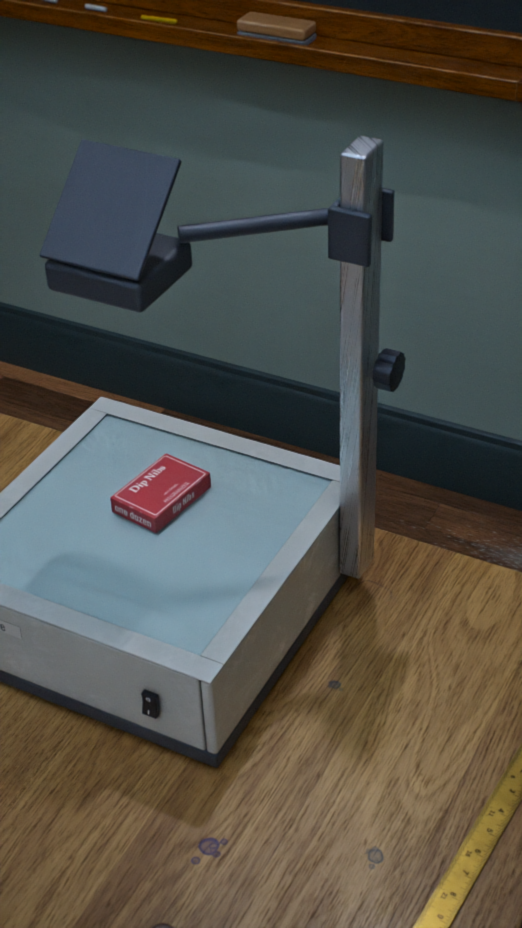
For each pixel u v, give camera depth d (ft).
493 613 4.675
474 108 7.516
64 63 8.692
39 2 8.217
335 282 8.662
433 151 7.790
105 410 4.977
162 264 3.778
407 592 4.772
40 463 4.737
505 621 4.642
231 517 4.488
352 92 7.821
